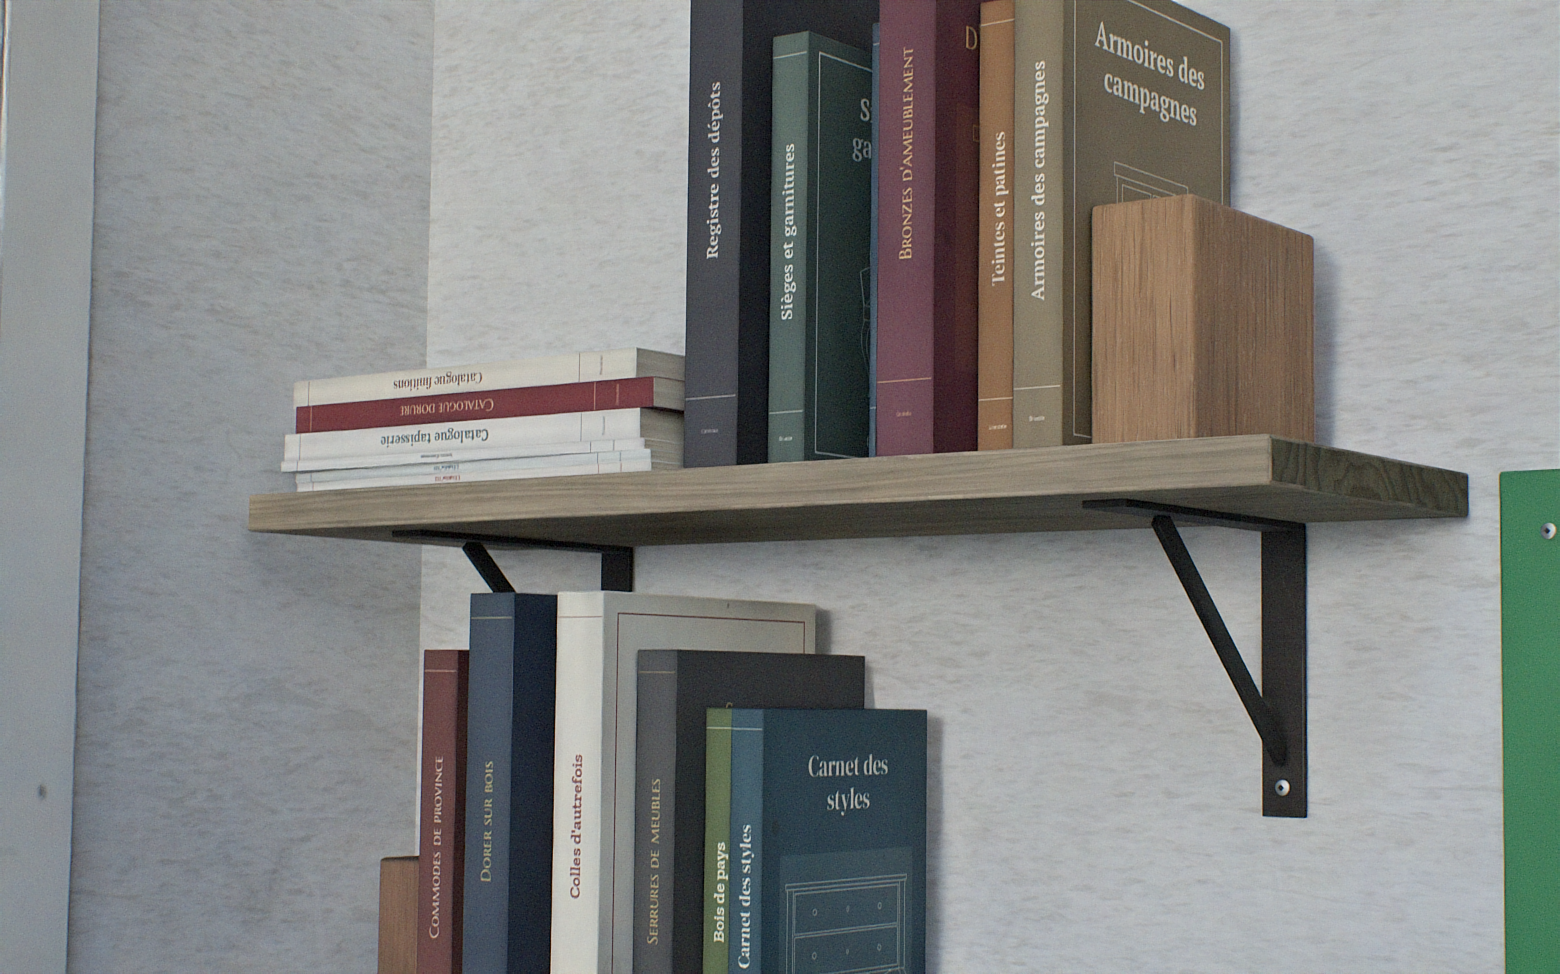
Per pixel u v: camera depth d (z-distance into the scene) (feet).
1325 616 4.149
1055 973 4.420
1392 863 4.045
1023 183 3.864
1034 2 3.875
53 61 4.711
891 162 3.933
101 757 4.790
